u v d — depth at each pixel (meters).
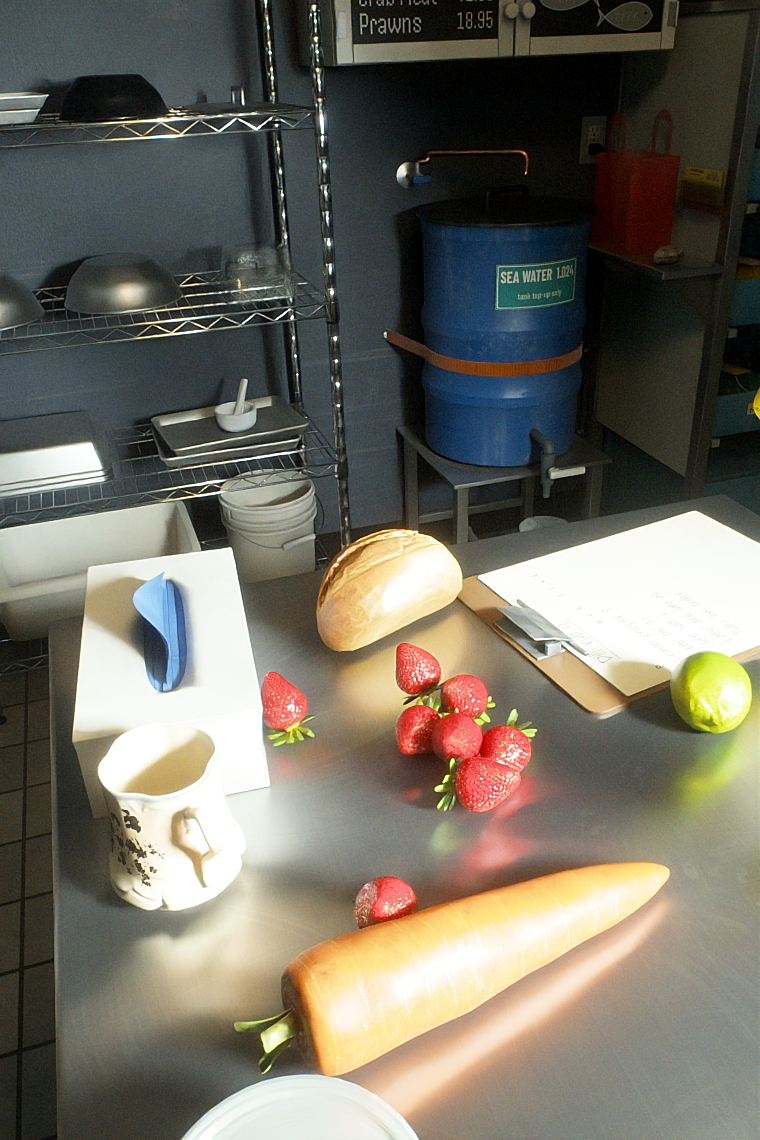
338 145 2.211
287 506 2.197
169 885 0.541
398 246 2.370
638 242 2.319
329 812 0.631
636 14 1.981
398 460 2.659
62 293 2.173
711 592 0.851
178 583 0.770
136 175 2.106
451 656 0.786
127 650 0.686
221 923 0.554
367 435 2.591
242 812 0.634
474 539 2.770
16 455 1.964
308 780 0.659
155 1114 0.455
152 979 0.522
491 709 0.722
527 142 2.349
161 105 1.765
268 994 0.511
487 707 0.724
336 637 0.772
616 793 0.637
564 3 1.926
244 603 0.873
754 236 2.618
